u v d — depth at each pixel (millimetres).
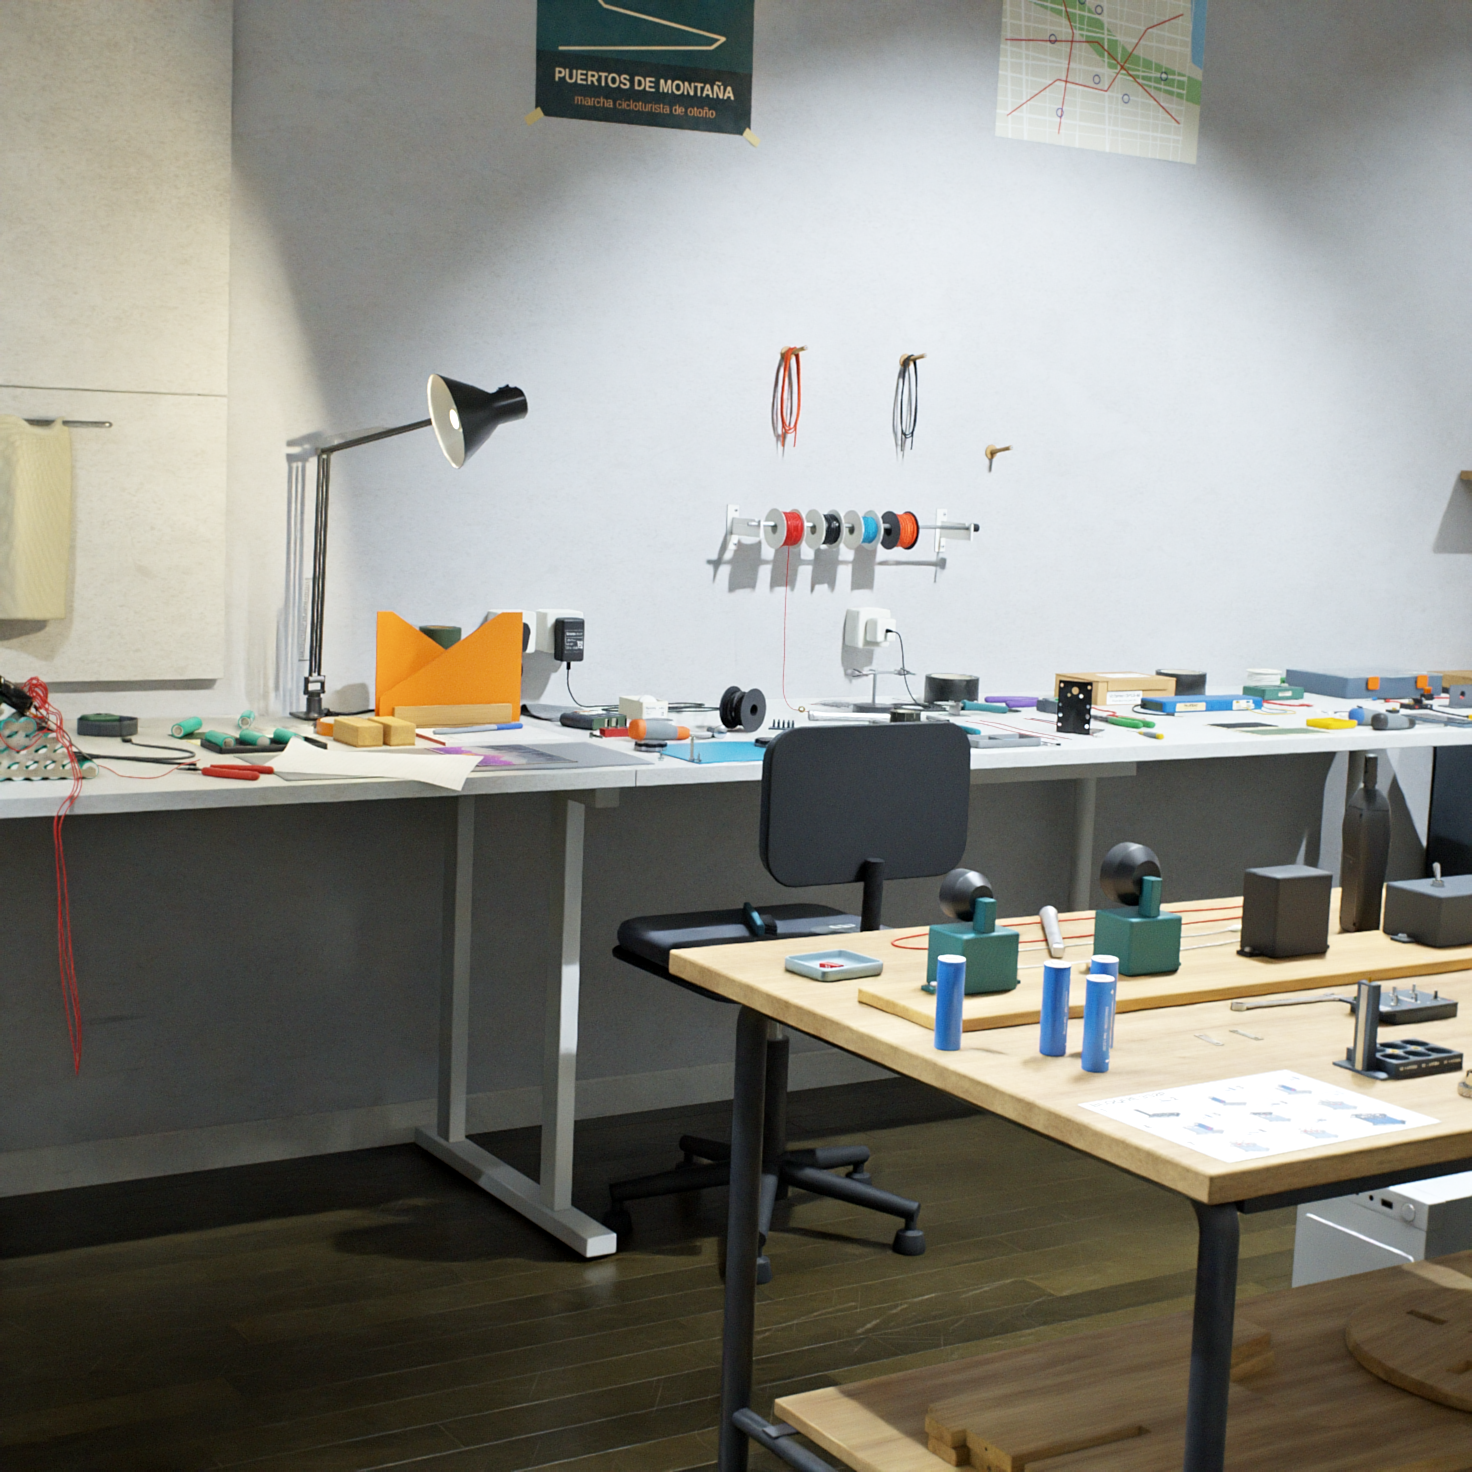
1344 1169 1599
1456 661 5249
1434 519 5155
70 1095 3701
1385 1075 1784
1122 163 4571
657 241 4057
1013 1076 1748
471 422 3349
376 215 3782
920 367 4381
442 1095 3912
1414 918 2229
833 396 4288
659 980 4250
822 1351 3182
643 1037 4248
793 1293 3391
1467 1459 2013
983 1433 2007
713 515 4186
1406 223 4995
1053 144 4478
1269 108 4752
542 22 3890
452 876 3853
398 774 3196
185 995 3780
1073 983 2003
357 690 3869
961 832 3488
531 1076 4135
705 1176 3624
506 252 3910
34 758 3024
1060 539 4609
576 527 4044
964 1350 3207
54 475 3510
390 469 3851
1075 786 4627
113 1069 3732
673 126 4043
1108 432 4639
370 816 3910
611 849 4162
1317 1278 2886
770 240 4175
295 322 3734
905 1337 3244
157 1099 3777
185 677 3690
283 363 3732
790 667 4313
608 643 4106
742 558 4229
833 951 2092
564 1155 3579
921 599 4450
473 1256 3486
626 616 4118
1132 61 4551
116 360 3570
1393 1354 2262
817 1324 3278
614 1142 4066
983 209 4411
